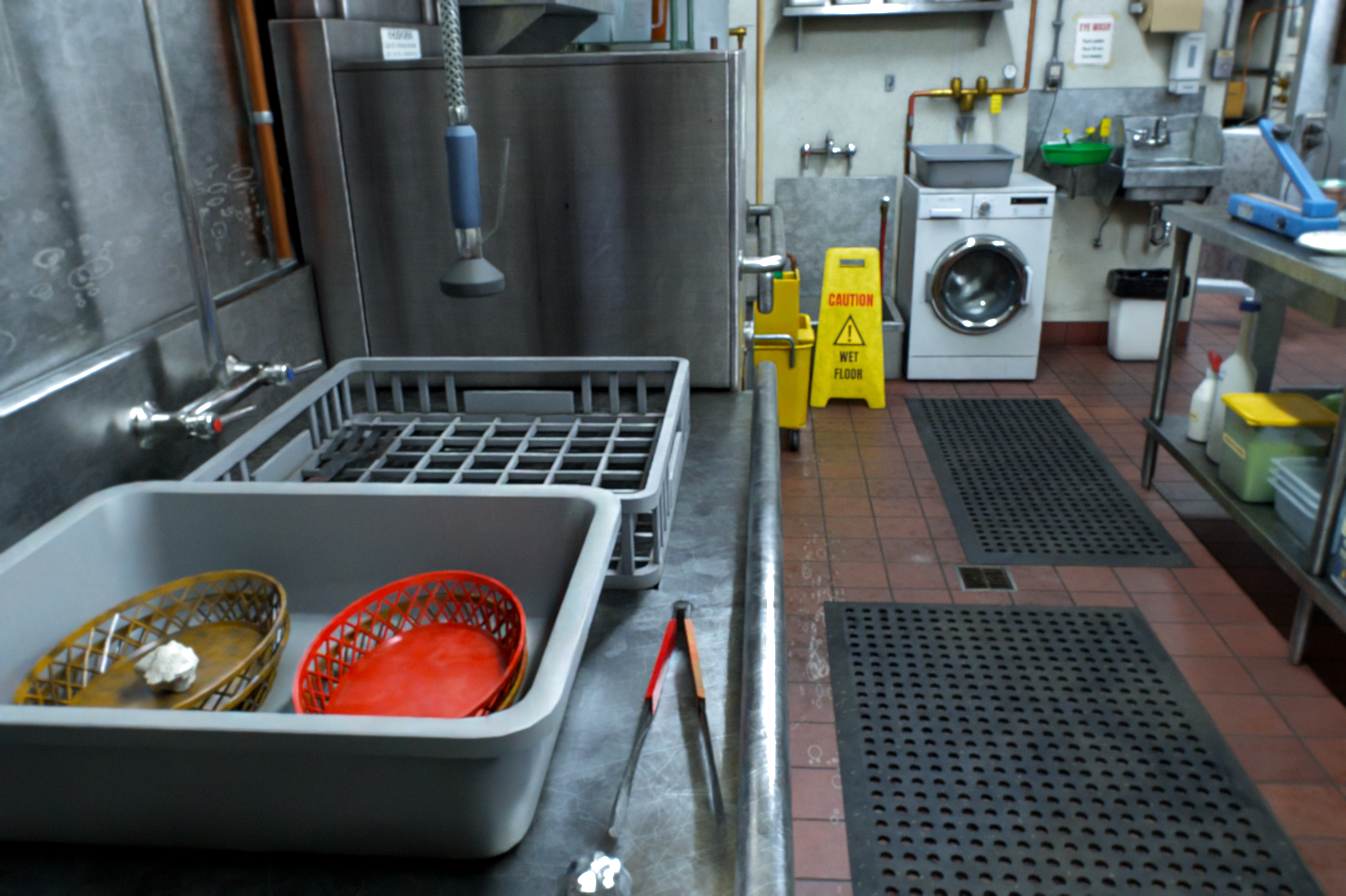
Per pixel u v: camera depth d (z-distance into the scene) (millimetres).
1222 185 5957
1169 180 4398
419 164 1580
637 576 1058
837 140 4791
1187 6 4292
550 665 697
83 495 1094
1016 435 3891
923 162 4342
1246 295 5237
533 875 698
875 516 3283
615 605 1034
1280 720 2261
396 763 668
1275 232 2690
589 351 1665
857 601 2787
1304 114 3027
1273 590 2787
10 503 988
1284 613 2675
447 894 684
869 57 4653
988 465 3635
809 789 2090
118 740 651
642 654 949
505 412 1535
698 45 4201
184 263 1340
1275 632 2592
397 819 692
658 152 1545
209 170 1398
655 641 969
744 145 1968
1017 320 4424
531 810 728
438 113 1551
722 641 967
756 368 1604
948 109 4703
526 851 719
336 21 1561
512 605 904
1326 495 2301
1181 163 4618
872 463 3696
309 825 701
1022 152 4743
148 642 982
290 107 1566
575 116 1536
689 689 896
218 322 1268
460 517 981
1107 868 1868
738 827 674
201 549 1012
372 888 691
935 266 4352
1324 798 2028
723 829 720
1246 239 2615
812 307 5039
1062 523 3174
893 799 2038
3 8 1018
